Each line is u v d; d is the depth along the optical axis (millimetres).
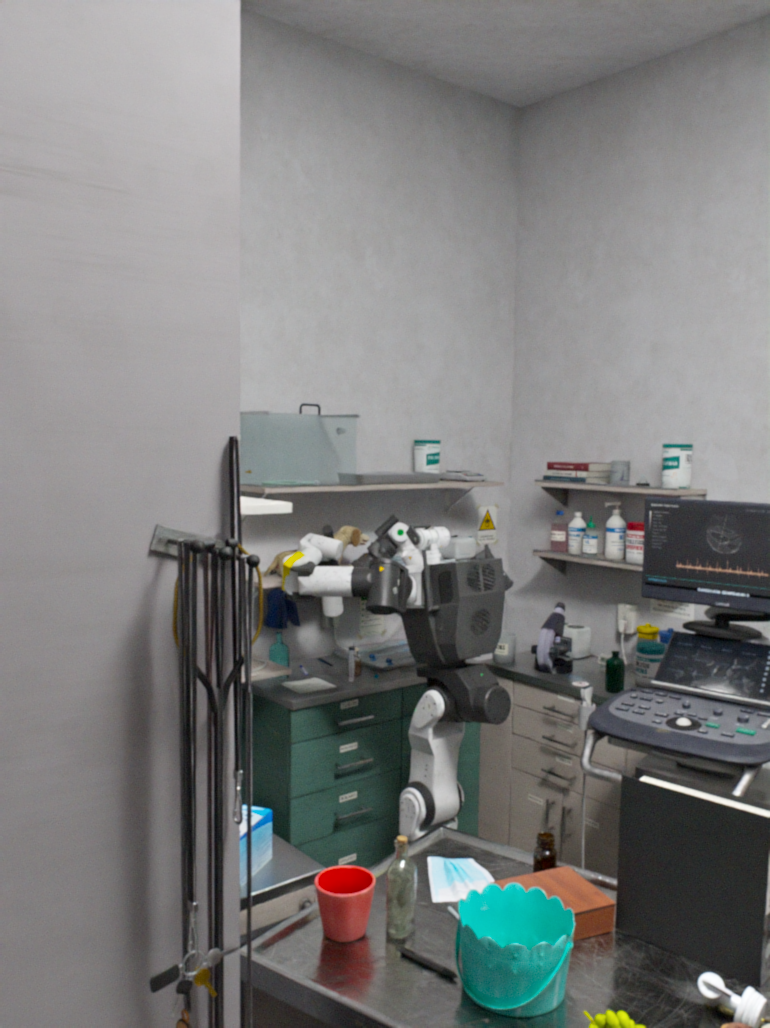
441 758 2798
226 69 1115
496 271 4055
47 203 992
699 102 3386
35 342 996
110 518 1066
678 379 3507
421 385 3827
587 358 3844
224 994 1219
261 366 3328
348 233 3528
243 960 1525
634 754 3233
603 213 3747
